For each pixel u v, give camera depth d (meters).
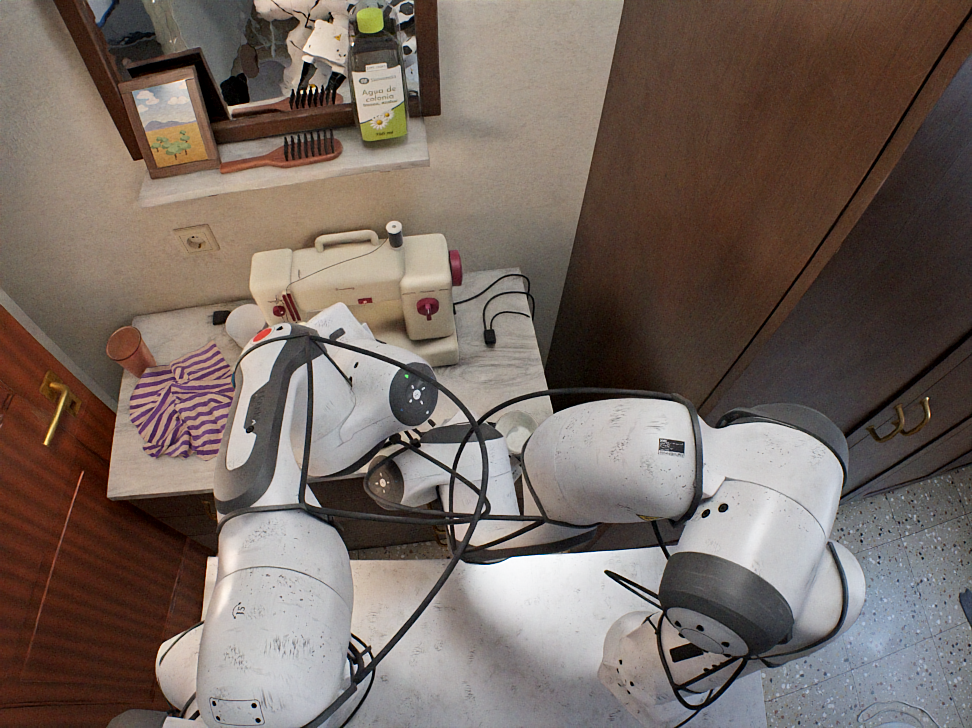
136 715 0.322
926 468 1.701
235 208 1.082
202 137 0.842
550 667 0.937
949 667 1.617
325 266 0.997
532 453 0.528
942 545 1.849
